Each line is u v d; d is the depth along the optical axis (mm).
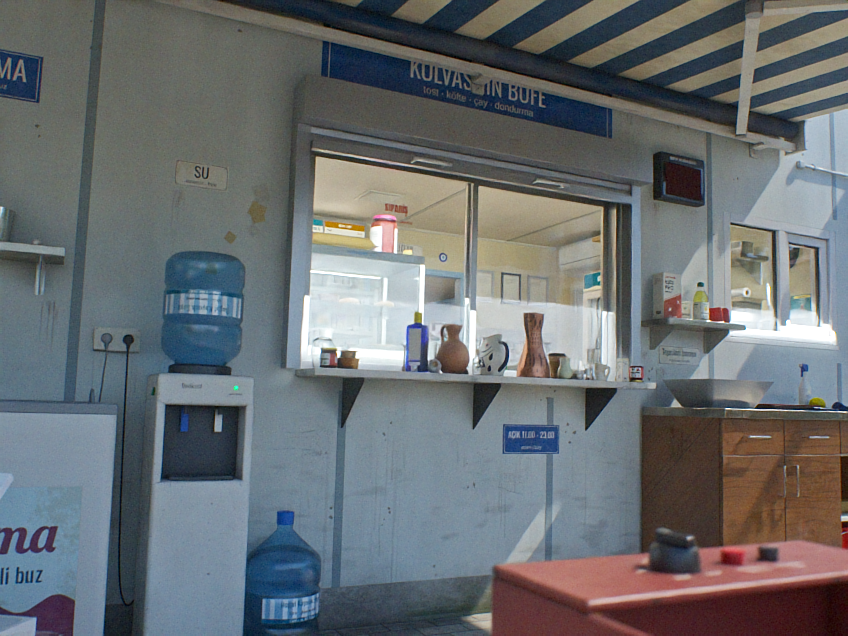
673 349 3874
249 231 2986
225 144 2972
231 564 2477
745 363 4090
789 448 3444
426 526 3210
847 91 3702
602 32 3212
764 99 3904
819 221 4444
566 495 3526
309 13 3052
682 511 3445
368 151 3133
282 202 3053
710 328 3783
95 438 2161
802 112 4065
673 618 752
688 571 697
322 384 3064
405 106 3135
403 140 3194
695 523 3371
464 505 3295
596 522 3587
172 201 2868
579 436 3584
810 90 3729
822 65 3404
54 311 2664
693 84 3760
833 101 3857
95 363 2708
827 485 3534
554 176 3558
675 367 3874
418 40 3258
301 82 3016
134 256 2794
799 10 2628
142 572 2458
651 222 3882
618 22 3103
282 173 3063
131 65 2843
